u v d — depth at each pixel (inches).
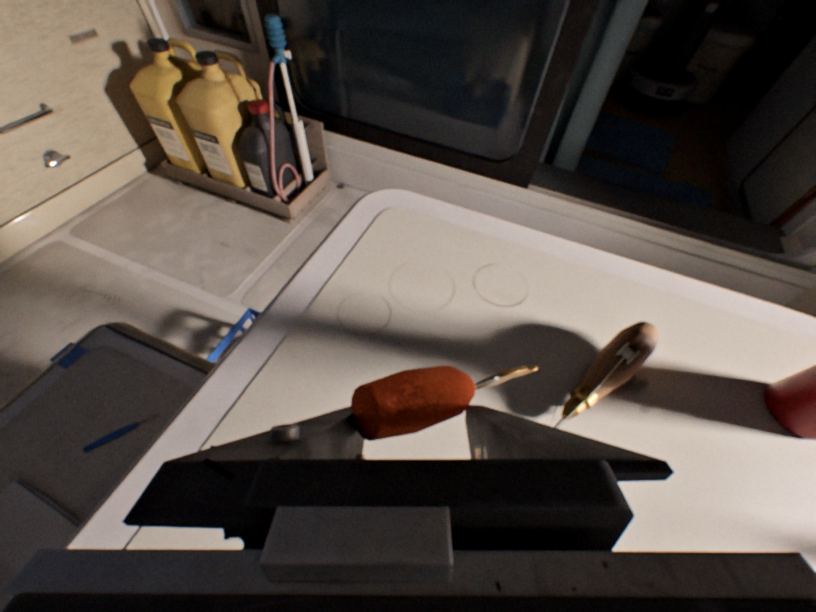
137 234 54.24
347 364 12.34
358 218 16.95
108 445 20.08
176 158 57.31
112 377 22.45
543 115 43.75
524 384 12.31
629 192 54.51
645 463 2.11
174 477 2.10
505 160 50.50
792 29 142.30
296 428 2.86
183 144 54.20
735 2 100.31
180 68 50.12
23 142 46.92
